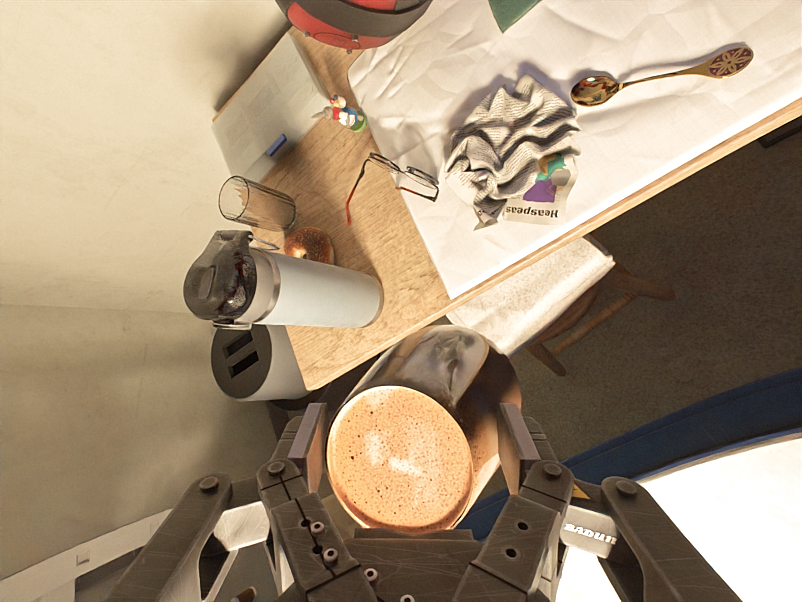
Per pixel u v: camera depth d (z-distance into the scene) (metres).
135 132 0.898
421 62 0.630
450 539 0.121
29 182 0.929
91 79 0.792
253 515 0.140
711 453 0.474
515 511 0.120
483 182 0.537
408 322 0.610
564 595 0.505
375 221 0.653
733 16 0.457
